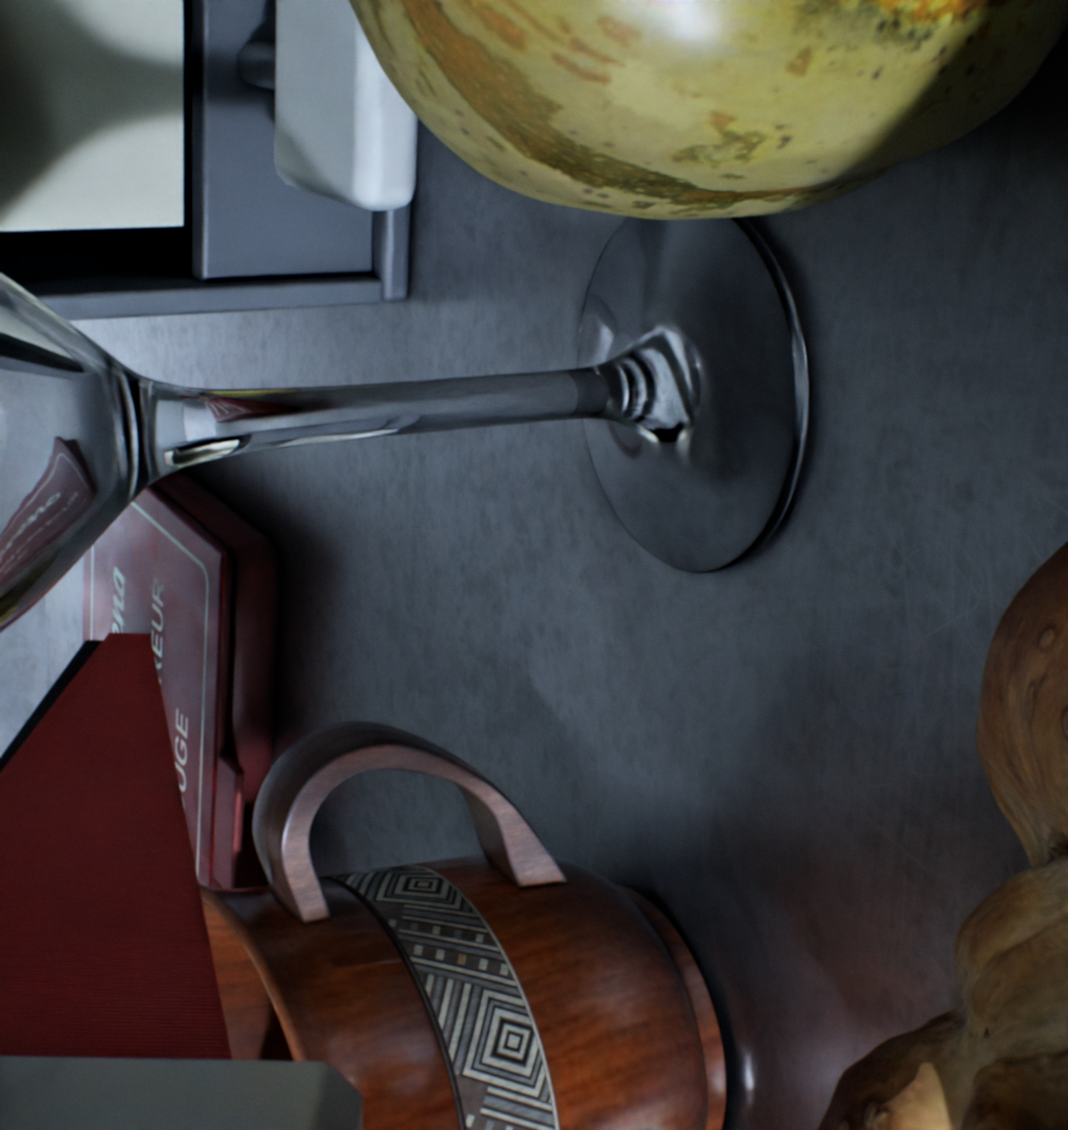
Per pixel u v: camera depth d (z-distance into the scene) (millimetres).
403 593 406
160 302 364
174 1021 97
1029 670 204
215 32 360
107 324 534
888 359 276
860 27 209
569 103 211
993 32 222
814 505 293
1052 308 250
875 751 288
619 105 210
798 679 301
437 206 377
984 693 219
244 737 463
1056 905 209
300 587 448
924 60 217
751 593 308
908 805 283
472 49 211
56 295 355
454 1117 289
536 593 362
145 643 161
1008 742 211
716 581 316
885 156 230
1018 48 226
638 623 335
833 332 285
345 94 324
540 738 367
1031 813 217
